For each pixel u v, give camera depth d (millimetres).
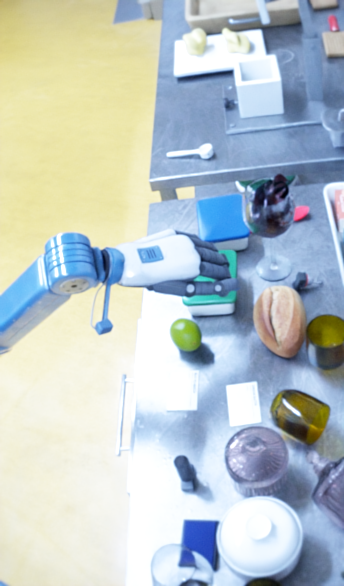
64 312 2535
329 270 1306
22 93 3807
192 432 1117
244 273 1341
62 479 2049
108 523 1921
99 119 3429
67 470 2068
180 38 2057
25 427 2207
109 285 1056
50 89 3769
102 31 4202
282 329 1151
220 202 1418
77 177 3109
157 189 1591
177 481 1060
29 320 1114
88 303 2544
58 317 2523
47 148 3333
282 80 1755
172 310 1309
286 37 1949
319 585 900
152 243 1097
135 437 1130
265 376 1167
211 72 1869
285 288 1202
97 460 2076
